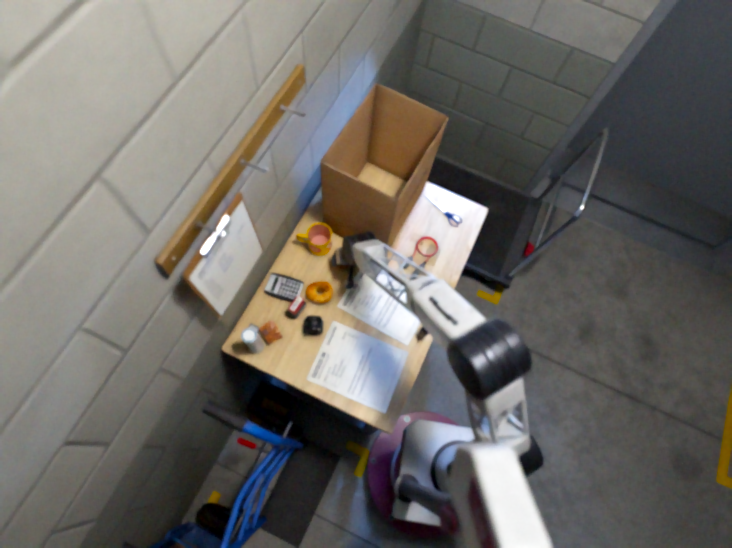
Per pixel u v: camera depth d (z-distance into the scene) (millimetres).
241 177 1132
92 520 1198
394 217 1396
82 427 953
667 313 2674
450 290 1039
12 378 703
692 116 2194
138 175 770
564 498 2267
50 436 862
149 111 727
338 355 1541
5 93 504
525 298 2643
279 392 2351
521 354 889
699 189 2531
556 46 2014
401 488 1548
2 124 516
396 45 1953
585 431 2393
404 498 1576
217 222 1006
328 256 1672
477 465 704
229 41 842
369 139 1695
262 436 1203
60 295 722
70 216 669
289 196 1524
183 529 1953
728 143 2230
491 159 2801
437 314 994
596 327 2610
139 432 1231
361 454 2271
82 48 567
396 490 1583
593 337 2586
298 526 2132
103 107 638
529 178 2798
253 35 907
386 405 1493
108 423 1049
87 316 808
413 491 1329
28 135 551
